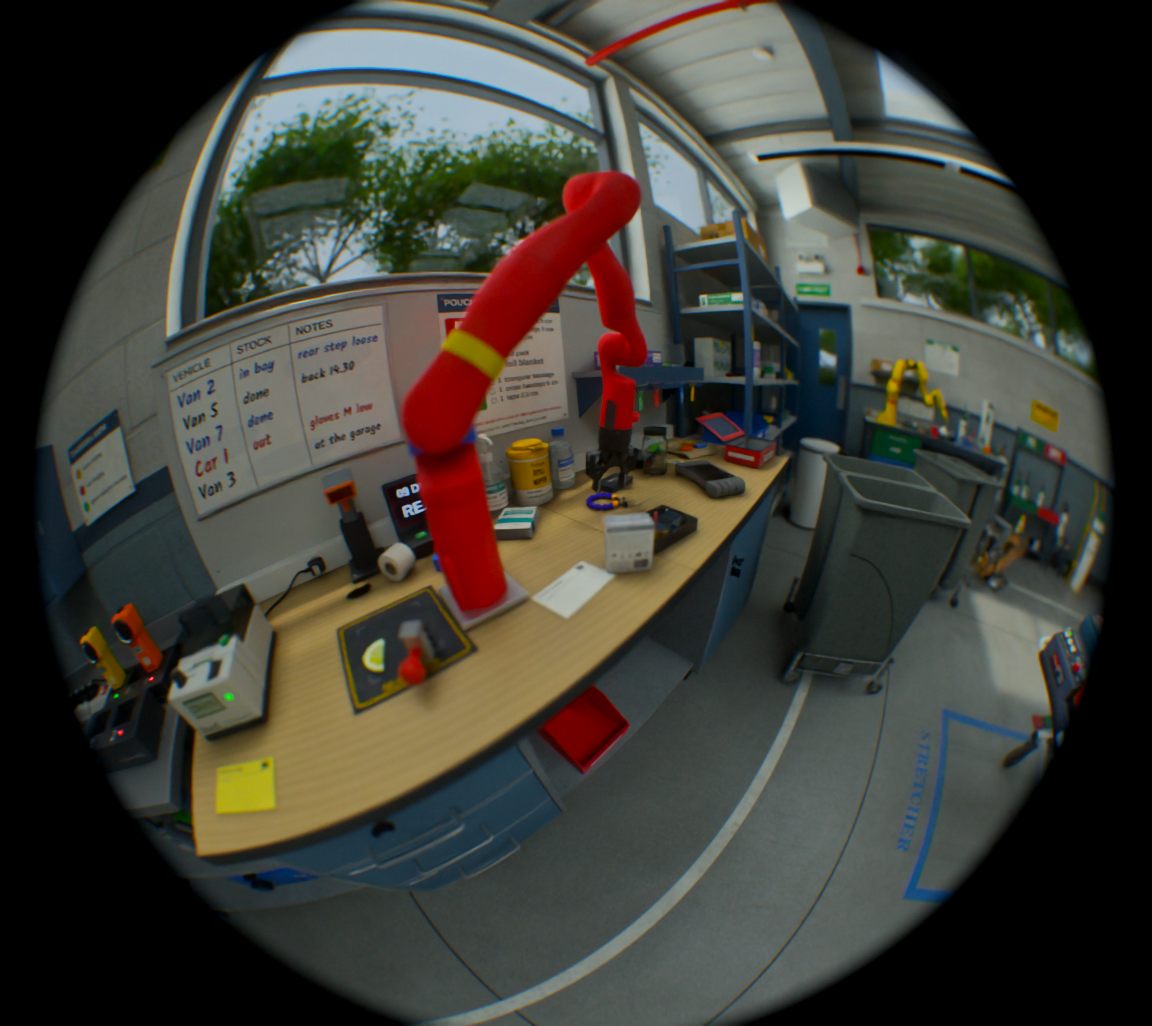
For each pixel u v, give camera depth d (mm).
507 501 775
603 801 700
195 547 332
